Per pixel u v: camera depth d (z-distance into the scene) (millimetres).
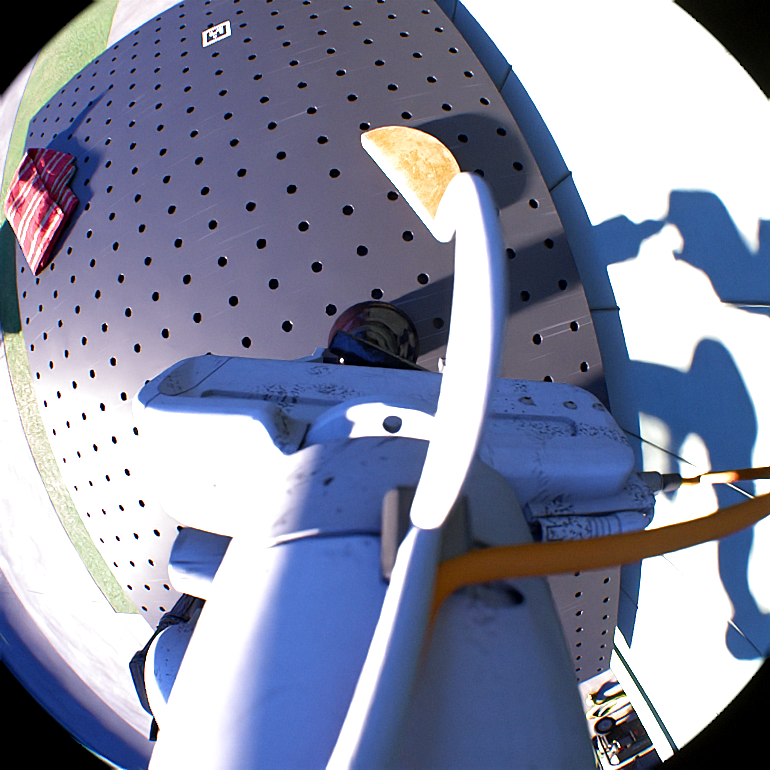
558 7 190
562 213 442
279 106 356
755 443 194
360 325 213
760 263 149
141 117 354
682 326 280
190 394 124
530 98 362
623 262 350
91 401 413
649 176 242
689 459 309
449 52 339
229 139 363
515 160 361
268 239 381
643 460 421
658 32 112
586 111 277
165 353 401
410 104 354
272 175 370
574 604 442
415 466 67
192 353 400
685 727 192
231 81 349
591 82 238
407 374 159
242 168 369
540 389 155
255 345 398
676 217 232
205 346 399
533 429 127
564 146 356
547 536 92
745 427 208
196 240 382
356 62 345
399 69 346
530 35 268
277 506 62
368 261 383
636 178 262
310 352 398
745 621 167
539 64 296
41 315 398
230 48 338
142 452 420
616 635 567
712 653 212
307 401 133
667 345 315
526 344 391
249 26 331
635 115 213
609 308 424
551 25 224
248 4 321
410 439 75
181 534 75
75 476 432
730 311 203
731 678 146
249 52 341
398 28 333
